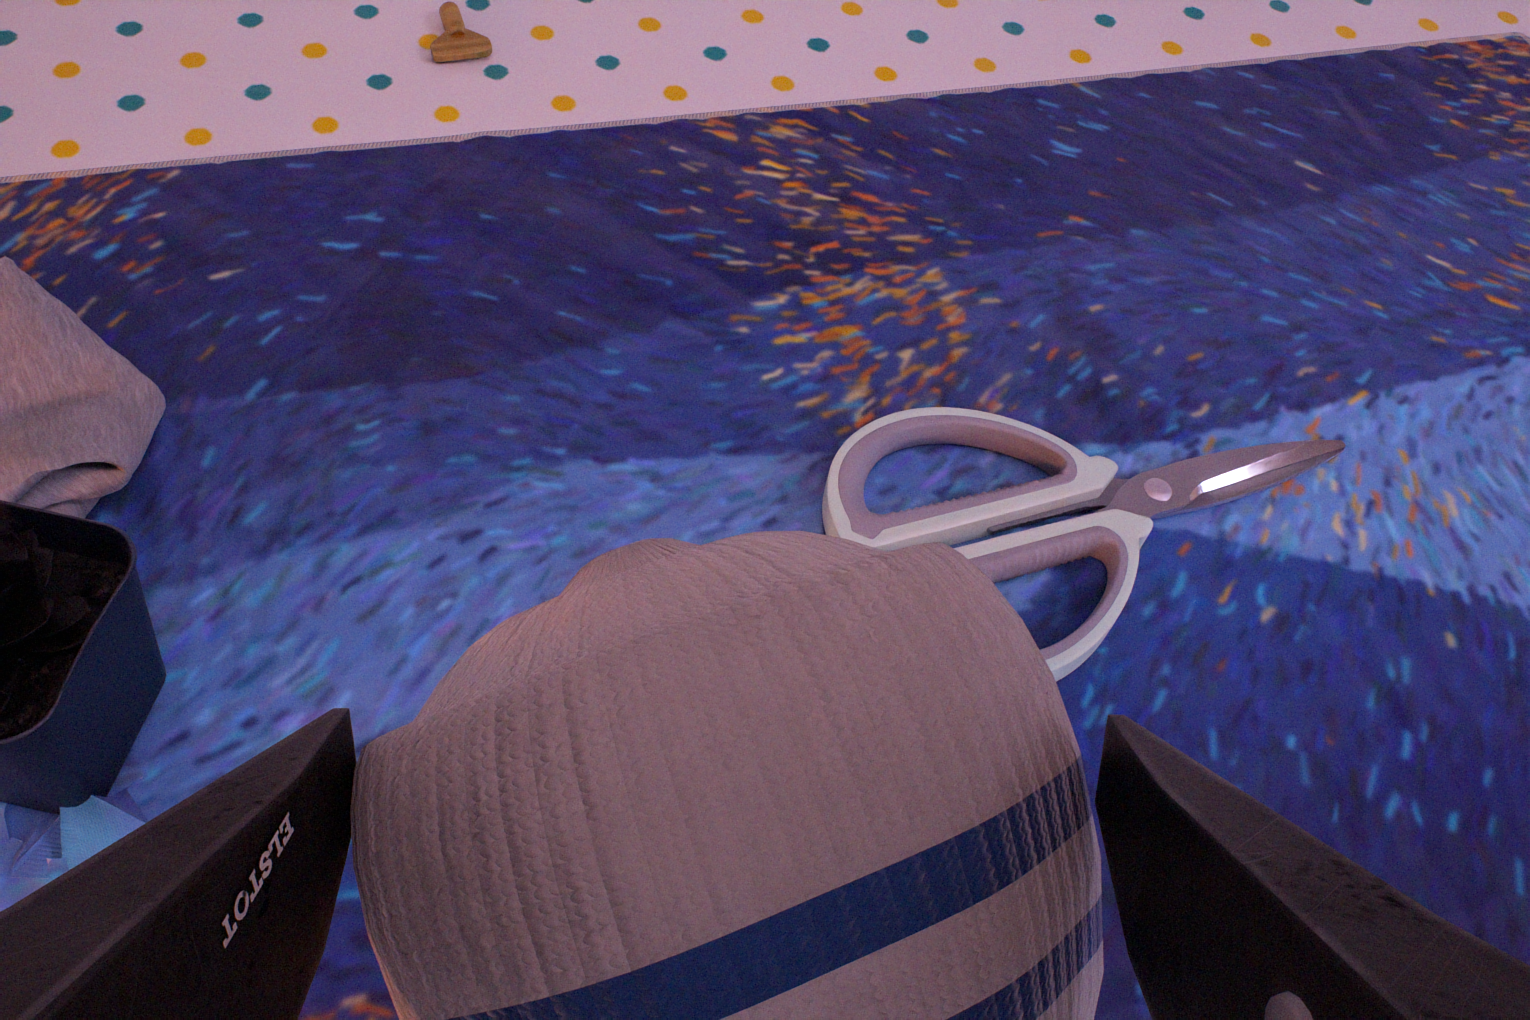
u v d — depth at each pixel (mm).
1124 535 435
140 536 410
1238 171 575
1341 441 477
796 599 113
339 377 455
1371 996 82
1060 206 548
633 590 120
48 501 395
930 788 109
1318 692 424
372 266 487
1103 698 413
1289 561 453
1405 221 566
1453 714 424
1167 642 428
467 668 122
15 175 496
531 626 121
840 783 107
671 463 449
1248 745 410
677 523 435
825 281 508
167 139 516
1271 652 431
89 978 82
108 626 330
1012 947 111
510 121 544
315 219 498
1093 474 449
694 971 102
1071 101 591
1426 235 563
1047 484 444
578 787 105
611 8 596
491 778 107
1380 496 475
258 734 377
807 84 579
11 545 327
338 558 413
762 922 103
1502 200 582
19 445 393
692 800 105
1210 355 507
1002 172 557
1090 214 547
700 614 113
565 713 107
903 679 111
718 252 511
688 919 102
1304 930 89
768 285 503
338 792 120
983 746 114
